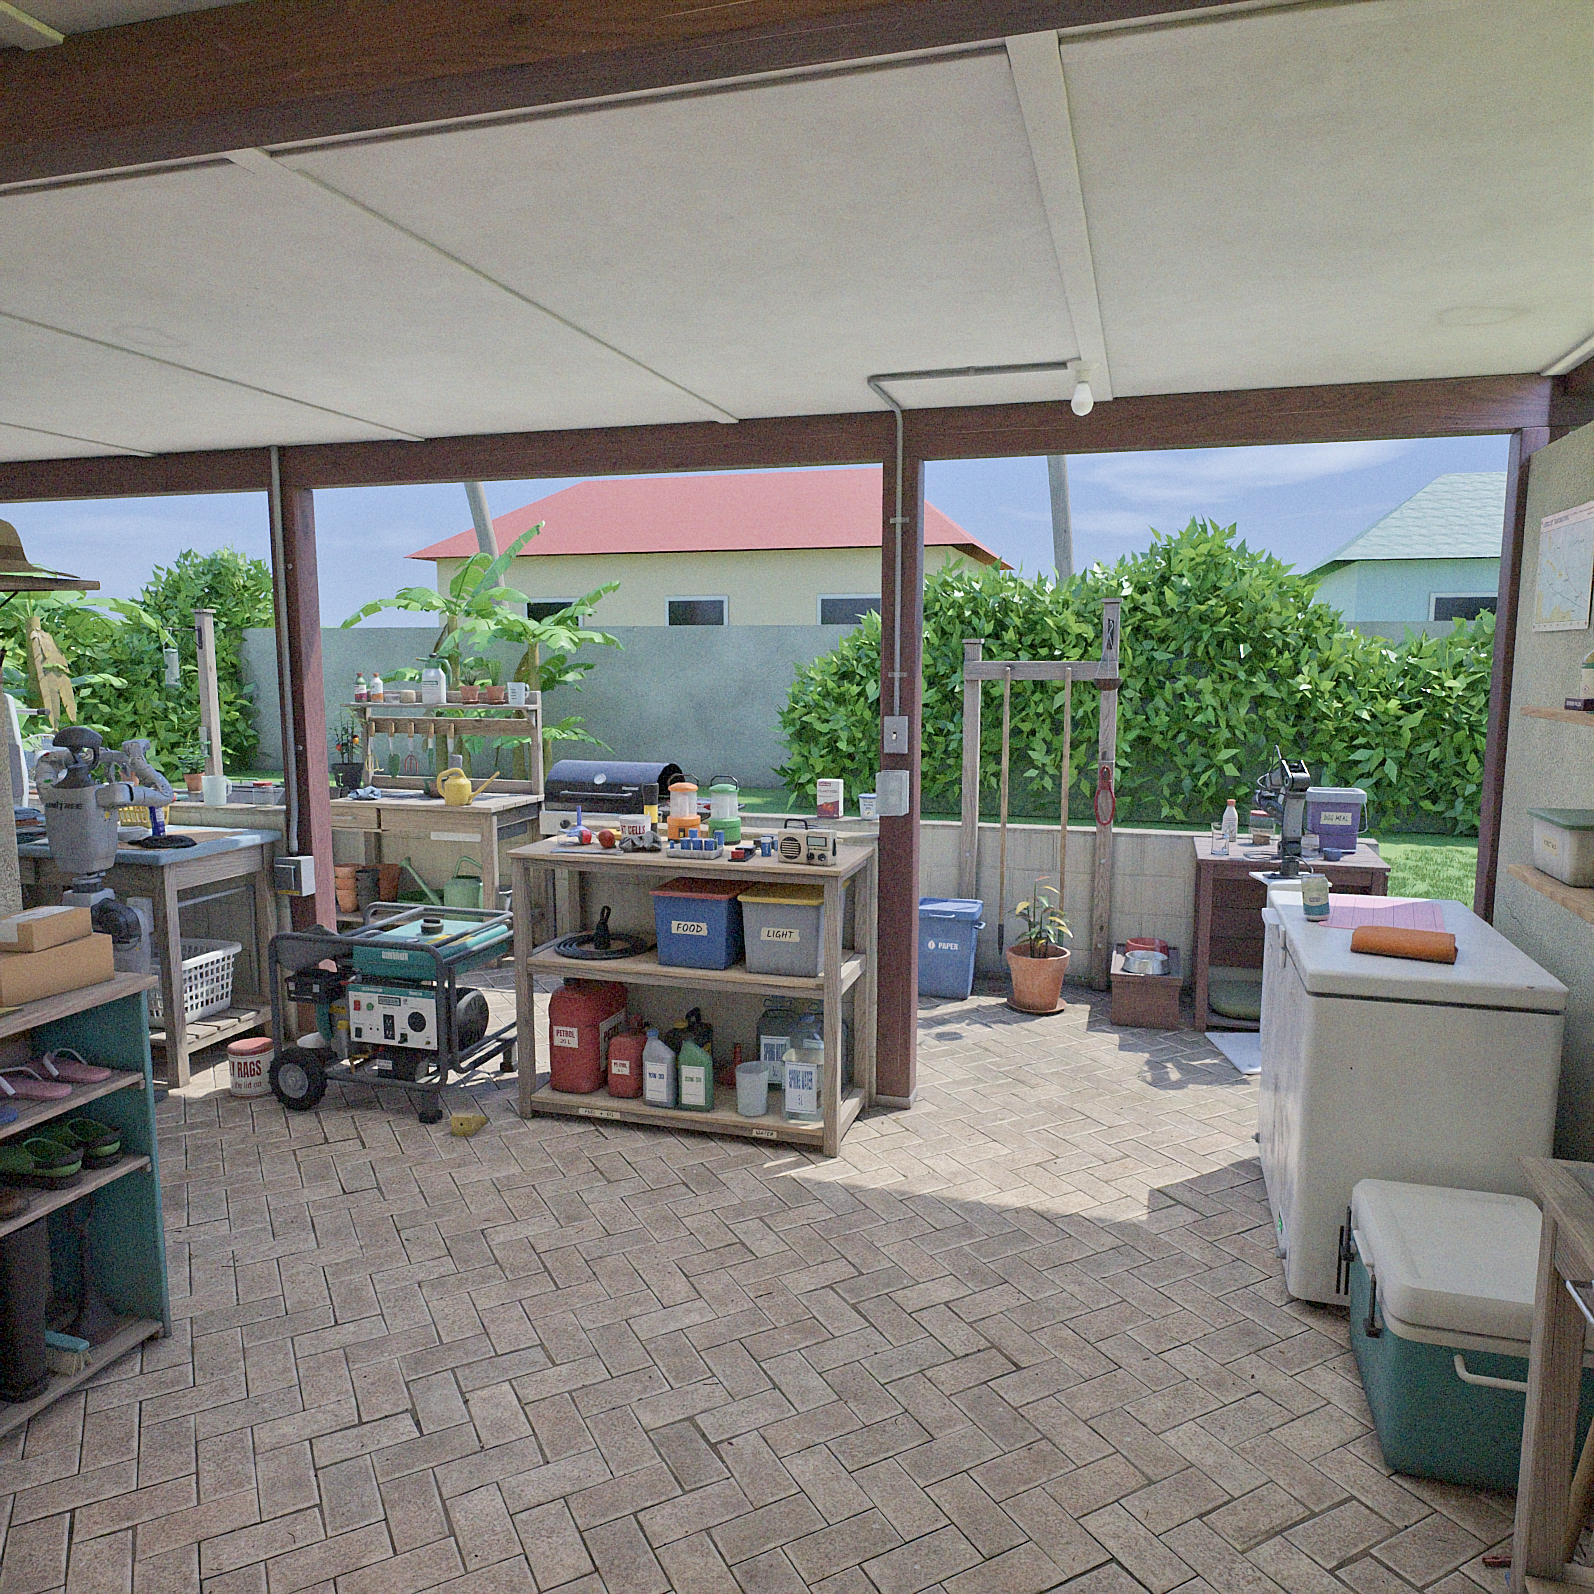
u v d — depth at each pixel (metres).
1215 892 5.292
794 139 1.784
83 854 3.865
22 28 1.449
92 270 2.396
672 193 1.993
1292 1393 2.485
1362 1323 2.493
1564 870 2.278
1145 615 10.974
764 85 1.601
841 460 3.830
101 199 2.021
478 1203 3.340
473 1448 2.312
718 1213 3.284
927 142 1.794
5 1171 2.460
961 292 2.537
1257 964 5.279
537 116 1.699
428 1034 3.877
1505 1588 1.966
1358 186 1.960
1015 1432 2.359
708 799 5.860
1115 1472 2.245
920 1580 1.982
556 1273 2.963
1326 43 1.501
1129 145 1.803
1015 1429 2.368
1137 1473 2.242
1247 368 3.207
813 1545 2.059
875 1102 4.061
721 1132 3.748
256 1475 2.243
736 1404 2.446
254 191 1.985
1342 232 2.173
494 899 5.773
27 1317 2.362
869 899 3.936
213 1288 2.892
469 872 6.429
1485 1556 2.022
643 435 4.011
